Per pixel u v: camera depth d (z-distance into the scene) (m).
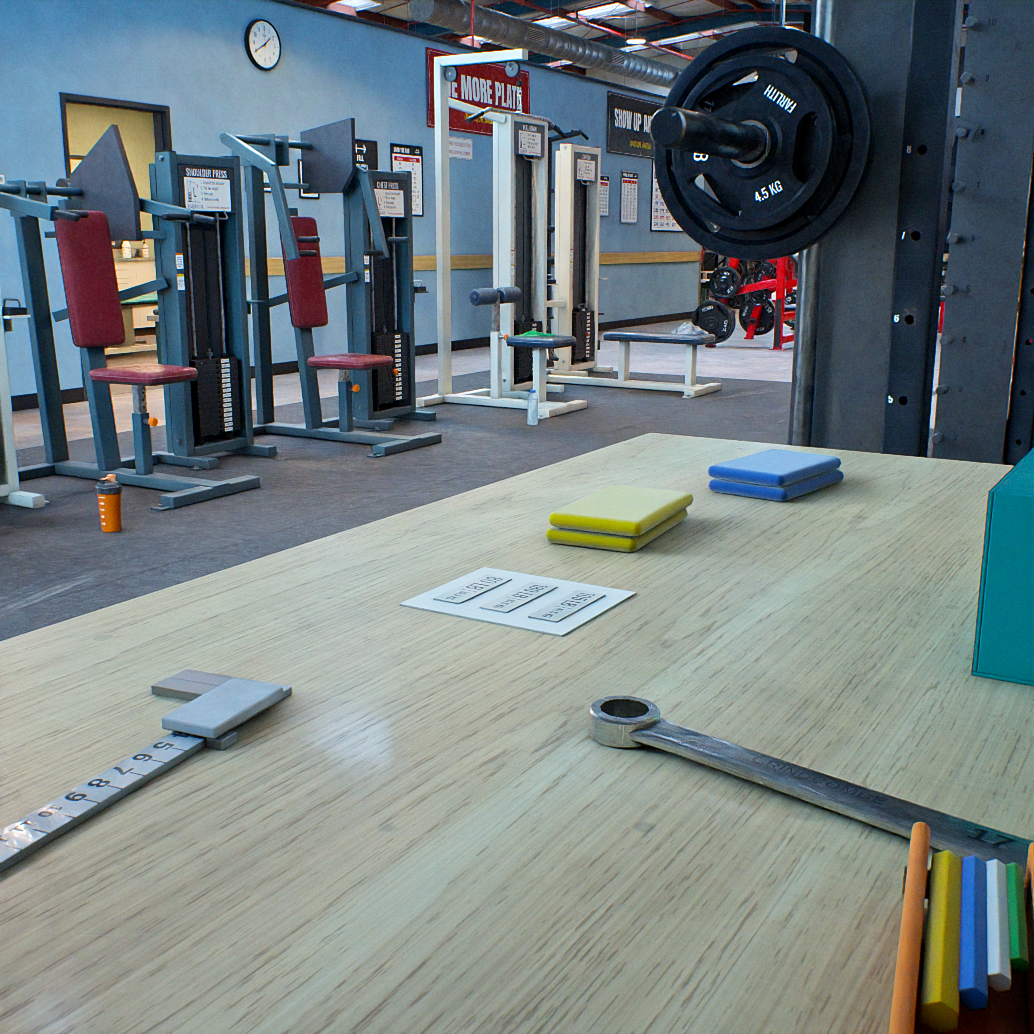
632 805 0.408
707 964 0.318
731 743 0.440
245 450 6.176
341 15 9.982
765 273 13.254
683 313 16.997
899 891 0.354
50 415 5.597
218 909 0.344
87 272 5.258
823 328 1.869
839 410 1.880
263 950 0.324
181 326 5.683
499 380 7.942
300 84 9.683
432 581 0.677
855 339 1.846
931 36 1.643
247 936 0.331
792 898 0.350
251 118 9.256
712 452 1.093
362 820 0.397
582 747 0.455
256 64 9.192
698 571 0.698
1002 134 2.720
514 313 8.394
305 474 5.644
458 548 0.750
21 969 0.316
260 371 6.767
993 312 2.803
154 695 0.506
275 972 0.314
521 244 8.517
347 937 0.330
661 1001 0.303
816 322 1.828
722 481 0.913
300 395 8.541
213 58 8.850
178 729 0.458
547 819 0.398
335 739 0.462
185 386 5.750
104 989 0.307
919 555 0.735
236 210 5.905
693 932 0.333
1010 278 2.769
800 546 0.756
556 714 0.486
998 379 2.825
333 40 9.963
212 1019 0.295
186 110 8.685
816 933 0.333
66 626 0.596
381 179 6.869
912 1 1.711
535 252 8.599
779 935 0.332
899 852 0.377
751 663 0.546
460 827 0.392
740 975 0.313
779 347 12.184
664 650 0.563
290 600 0.640
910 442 1.764
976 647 0.527
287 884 0.357
